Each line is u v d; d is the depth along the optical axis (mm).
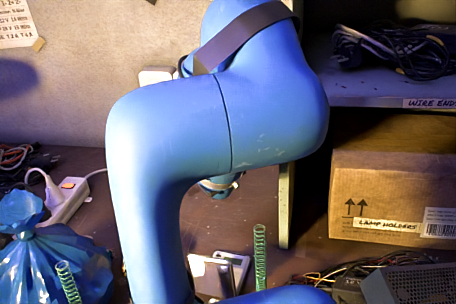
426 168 724
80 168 1119
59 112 1179
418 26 737
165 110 292
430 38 684
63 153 1192
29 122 1219
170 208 310
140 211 297
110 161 304
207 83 307
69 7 1009
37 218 613
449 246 783
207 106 295
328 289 673
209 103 296
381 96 625
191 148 294
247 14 332
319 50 815
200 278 696
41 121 1209
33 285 609
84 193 993
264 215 907
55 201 915
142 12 979
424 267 609
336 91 650
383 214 776
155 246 305
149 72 1007
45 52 1087
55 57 1089
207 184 611
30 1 1021
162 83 312
